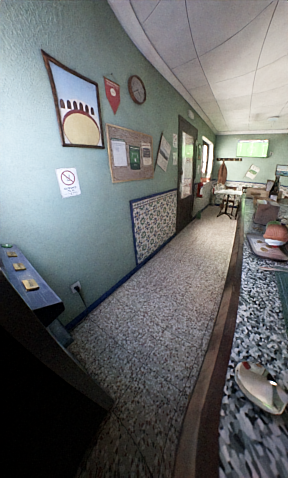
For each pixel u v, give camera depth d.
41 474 0.379
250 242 0.441
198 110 2.456
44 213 0.824
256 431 0.108
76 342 1.057
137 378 0.836
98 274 1.337
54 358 0.327
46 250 0.882
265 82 1.511
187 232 3.009
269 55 1.192
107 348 1.024
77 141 0.872
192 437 0.108
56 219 0.898
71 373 0.388
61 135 0.769
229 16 0.925
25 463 0.324
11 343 0.236
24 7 0.542
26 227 0.752
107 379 0.828
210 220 3.665
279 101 1.894
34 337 0.275
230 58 1.203
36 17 0.565
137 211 1.636
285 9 0.952
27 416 0.292
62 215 0.927
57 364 0.338
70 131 0.813
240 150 3.922
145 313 1.320
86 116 0.865
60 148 0.800
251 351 0.166
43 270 0.888
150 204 1.834
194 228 3.199
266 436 0.106
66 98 0.724
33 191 0.741
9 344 0.233
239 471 0.096
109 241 1.368
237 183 4.428
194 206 3.598
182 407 0.685
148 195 1.748
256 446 0.103
